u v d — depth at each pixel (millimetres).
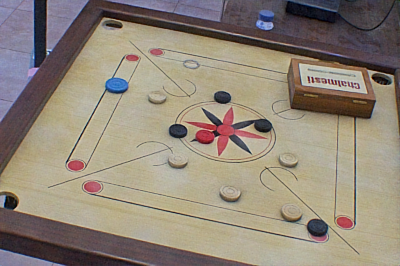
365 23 1777
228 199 1024
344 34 1710
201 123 1178
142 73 1283
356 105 1237
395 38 1731
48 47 2542
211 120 1189
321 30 1711
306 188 1072
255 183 1068
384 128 1233
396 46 1695
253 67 1348
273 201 1039
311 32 1695
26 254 914
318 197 1058
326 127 1213
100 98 1202
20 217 921
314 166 1120
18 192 987
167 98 1226
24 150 1064
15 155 1052
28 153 1059
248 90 1279
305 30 1700
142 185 1033
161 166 1074
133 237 944
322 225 996
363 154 1162
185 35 1419
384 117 1262
